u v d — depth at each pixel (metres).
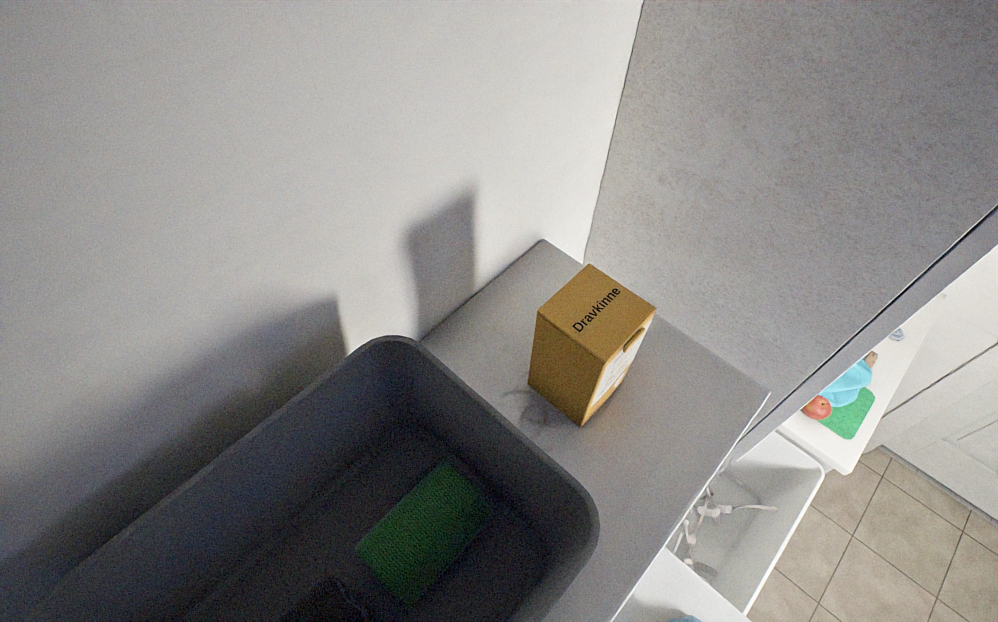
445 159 0.370
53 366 0.243
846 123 0.393
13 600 0.309
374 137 0.308
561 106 0.445
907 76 0.351
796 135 0.424
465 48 0.321
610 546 0.399
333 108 0.275
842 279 0.474
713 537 1.574
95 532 0.327
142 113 0.209
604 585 0.383
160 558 0.312
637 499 0.419
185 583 0.343
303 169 0.283
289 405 0.328
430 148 0.351
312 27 0.241
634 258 0.650
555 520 0.354
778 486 1.552
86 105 0.193
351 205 0.327
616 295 0.387
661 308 0.673
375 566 0.332
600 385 0.391
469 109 0.357
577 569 0.279
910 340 1.564
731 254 0.543
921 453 2.211
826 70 0.381
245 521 0.355
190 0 0.199
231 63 0.223
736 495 1.647
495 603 0.370
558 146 0.482
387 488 0.414
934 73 0.340
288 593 0.370
